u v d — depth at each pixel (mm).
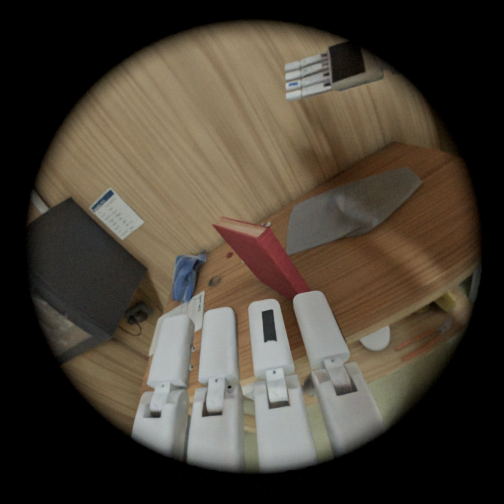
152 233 803
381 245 403
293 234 605
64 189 663
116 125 584
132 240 810
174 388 67
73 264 578
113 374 1009
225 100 588
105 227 765
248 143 664
